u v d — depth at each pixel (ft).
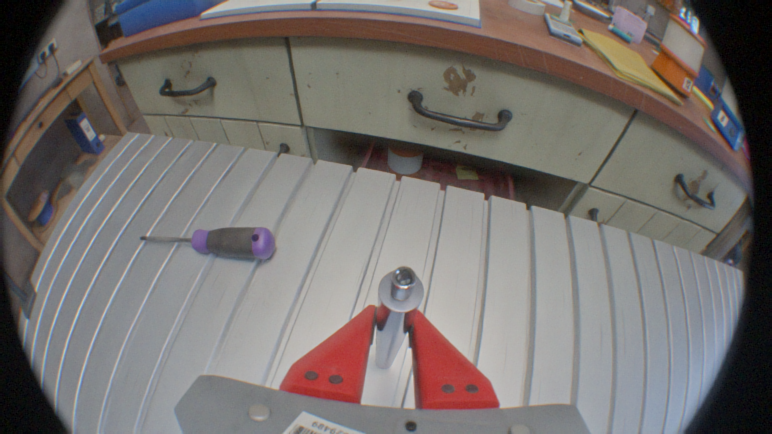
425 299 0.957
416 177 2.476
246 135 1.734
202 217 1.099
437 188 1.201
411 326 0.427
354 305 0.908
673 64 0.831
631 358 0.728
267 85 1.388
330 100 1.389
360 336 0.373
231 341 0.812
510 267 0.982
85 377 0.622
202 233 0.957
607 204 1.391
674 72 0.847
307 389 0.252
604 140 1.106
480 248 1.031
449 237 1.059
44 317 0.708
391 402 0.724
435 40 0.951
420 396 0.266
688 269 0.921
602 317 0.843
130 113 5.750
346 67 1.220
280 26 1.024
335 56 1.185
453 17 0.925
